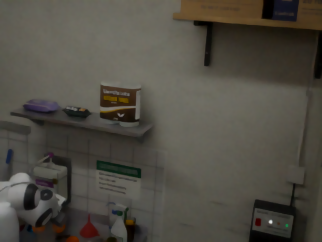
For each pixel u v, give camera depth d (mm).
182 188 2388
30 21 2459
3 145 2741
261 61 2081
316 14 1676
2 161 2776
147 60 2277
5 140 2726
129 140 2428
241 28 2075
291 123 2103
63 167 2566
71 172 2610
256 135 2176
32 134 2644
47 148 2631
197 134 2282
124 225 2337
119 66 2339
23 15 2465
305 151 2113
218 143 2254
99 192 2580
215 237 2392
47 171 2500
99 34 2334
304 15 1692
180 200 2410
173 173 2384
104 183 2546
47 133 2604
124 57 2317
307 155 2114
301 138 2084
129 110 2185
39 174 2517
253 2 1739
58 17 2393
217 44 2133
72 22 2371
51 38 2439
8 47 2551
